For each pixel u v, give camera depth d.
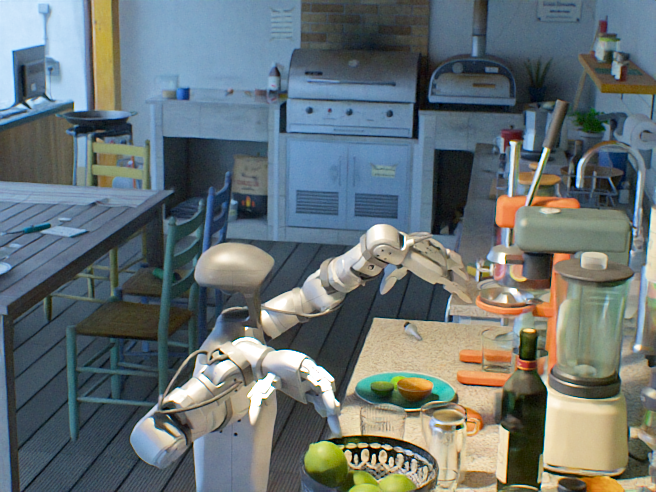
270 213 7.283
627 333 3.008
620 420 1.954
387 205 7.163
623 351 2.616
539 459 1.843
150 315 4.338
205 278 1.903
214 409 1.786
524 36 7.423
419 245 2.002
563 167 4.564
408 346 2.617
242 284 1.899
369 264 1.990
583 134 5.498
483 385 2.387
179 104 7.167
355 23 7.542
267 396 1.685
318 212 7.242
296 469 4.070
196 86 7.850
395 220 7.167
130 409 4.574
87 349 5.256
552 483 1.947
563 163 4.787
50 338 5.391
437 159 7.440
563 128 5.352
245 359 1.725
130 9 7.789
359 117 7.060
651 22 4.534
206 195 7.773
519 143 2.311
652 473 1.552
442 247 2.036
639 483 1.955
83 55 7.923
